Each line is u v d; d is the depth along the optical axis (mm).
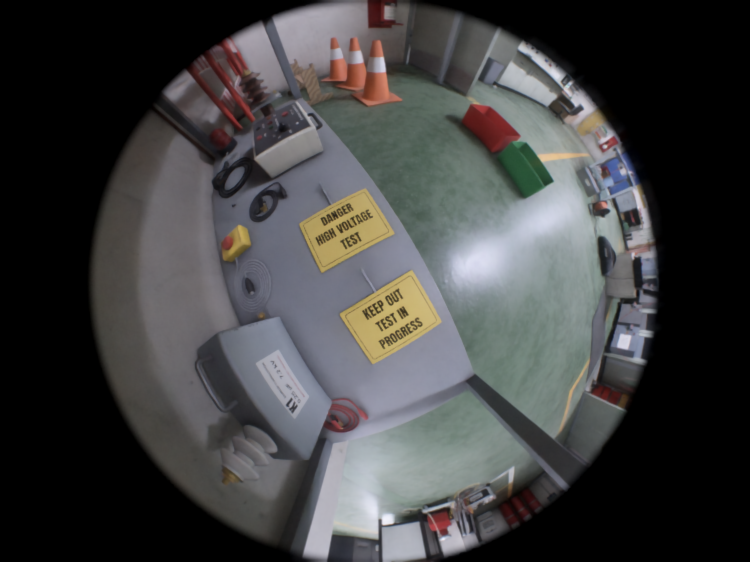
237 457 76
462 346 359
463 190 599
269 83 497
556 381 550
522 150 509
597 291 567
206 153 344
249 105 604
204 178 354
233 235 332
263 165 306
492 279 584
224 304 360
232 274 370
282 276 369
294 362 315
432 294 365
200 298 274
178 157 182
